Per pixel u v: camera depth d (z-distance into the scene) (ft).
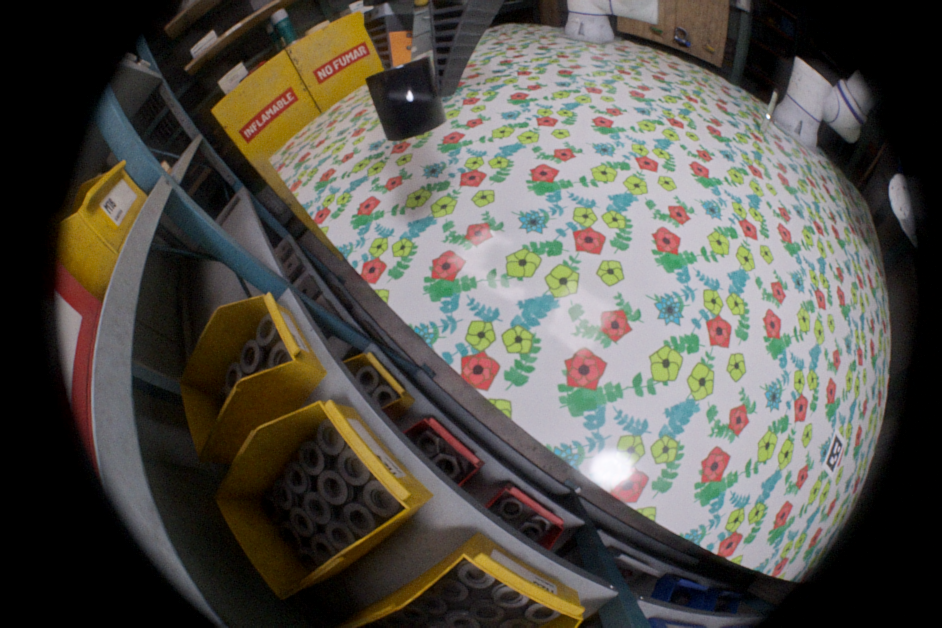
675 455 0.709
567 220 1.195
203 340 0.892
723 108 1.516
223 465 0.934
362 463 0.795
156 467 0.437
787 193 1.045
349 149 1.850
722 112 1.486
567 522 1.467
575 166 1.339
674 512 0.606
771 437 0.594
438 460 1.596
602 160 1.335
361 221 1.424
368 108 2.188
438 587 0.546
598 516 2.209
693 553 1.756
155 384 0.716
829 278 0.744
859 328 0.519
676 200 1.153
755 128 1.368
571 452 0.802
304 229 5.578
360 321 3.765
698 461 0.672
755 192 1.094
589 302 1.019
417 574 0.682
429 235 1.286
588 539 1.184
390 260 1.264
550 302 1.047
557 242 1.154
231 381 1.042
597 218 1.175
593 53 2.157
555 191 1.280
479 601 0.512
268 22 1.820
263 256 1.616
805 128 1.048
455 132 1.650
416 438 1.793
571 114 1.573
